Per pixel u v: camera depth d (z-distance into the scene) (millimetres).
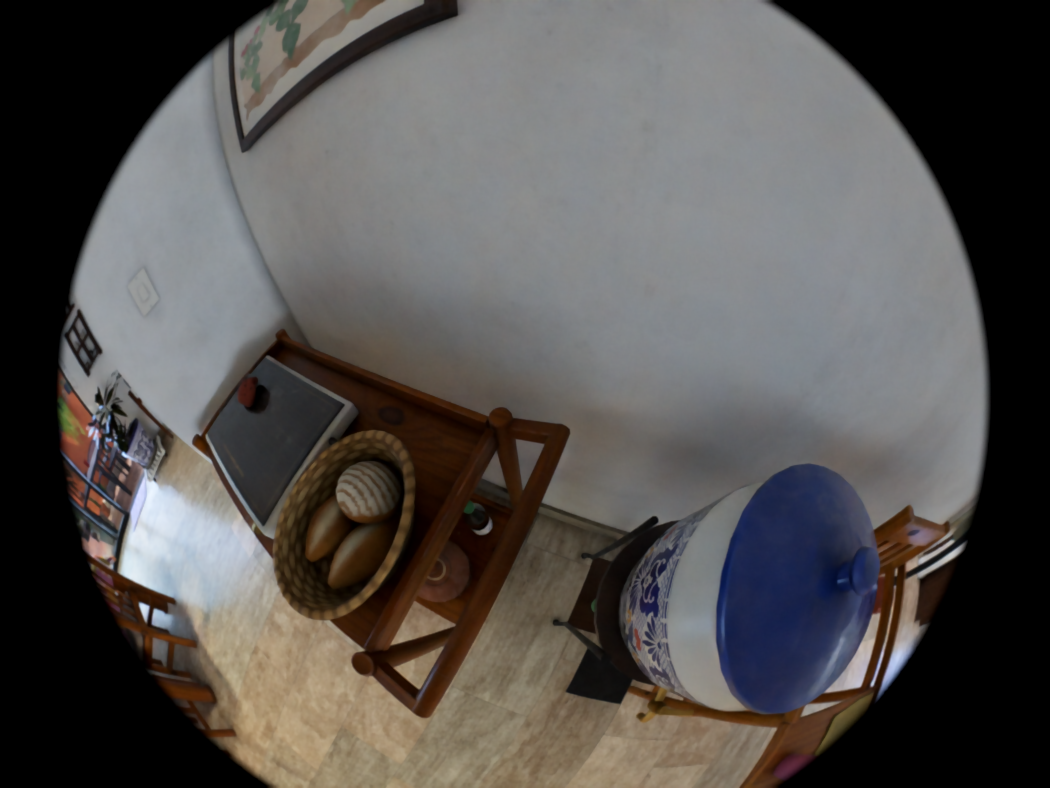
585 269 316
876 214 81
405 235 372
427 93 189
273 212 414
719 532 205
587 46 115
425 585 686
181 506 979
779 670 79
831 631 73
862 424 234
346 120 226
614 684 447
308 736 341
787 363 266
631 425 495
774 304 229
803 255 173
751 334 271
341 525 338
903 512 127
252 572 854
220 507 1045
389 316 546
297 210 392
